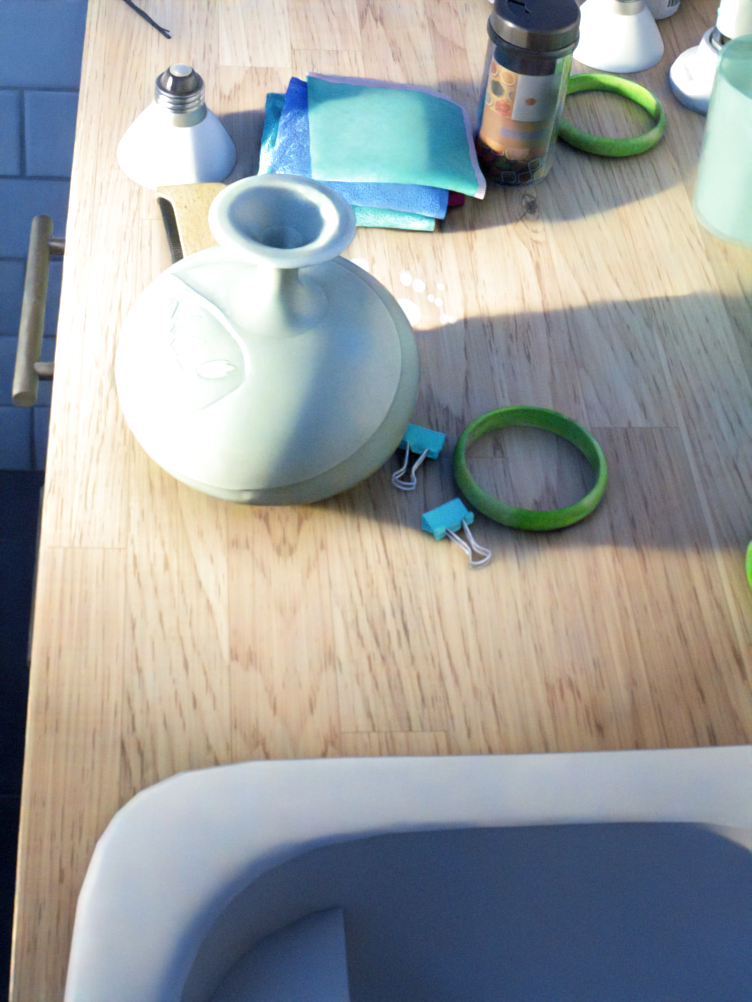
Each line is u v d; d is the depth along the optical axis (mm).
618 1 1041
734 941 650
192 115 919
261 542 736
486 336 852
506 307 871
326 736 659
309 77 961
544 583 729
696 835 632
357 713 669
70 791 629
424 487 769
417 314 861
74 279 862
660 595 728
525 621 712
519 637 705
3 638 1668
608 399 823
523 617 714
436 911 641
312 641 696
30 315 910
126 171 931
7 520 1790
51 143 1597
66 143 1598
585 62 1050
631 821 627
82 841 612
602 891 644
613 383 832
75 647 683
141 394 724
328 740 658
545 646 702
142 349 733
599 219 933
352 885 625
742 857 633
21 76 1554
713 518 766
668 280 896
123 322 840
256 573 723
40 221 972
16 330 1728
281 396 707
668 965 660
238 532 740
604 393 826
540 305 874
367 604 714
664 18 1100
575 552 745
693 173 972
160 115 920
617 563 741
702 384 835
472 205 934
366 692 677
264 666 684
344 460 715
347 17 1072
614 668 695
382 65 1033
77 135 956
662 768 643
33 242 958
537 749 661
